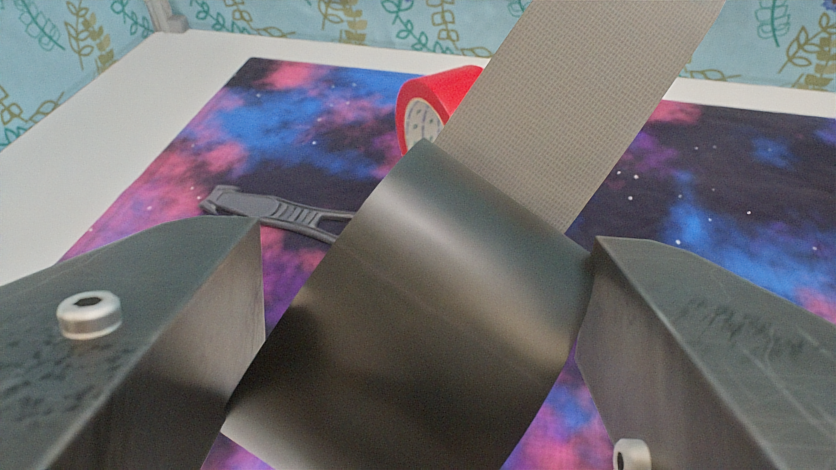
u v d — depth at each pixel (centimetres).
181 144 55.3
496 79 13.2
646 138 56.3
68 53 60.8
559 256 9.5
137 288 7.4
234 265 9.0
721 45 62.4
